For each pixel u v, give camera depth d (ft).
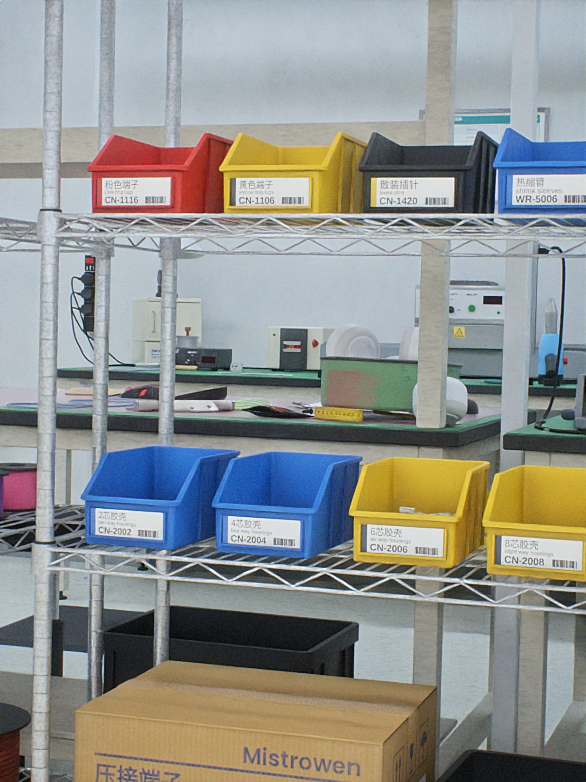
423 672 8.000
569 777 7.403
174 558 6.553
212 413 8.687
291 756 6.595
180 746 6.748
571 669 13.457
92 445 8.563
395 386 8.394
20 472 7.949
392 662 13.550
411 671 13.213
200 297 18.164
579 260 16.744
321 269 17.679
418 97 17.256
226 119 17.991
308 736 6.569
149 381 15.763
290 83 17.728
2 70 18.900
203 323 18.162
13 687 9.682
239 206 6.597
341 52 17.524
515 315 8.597
